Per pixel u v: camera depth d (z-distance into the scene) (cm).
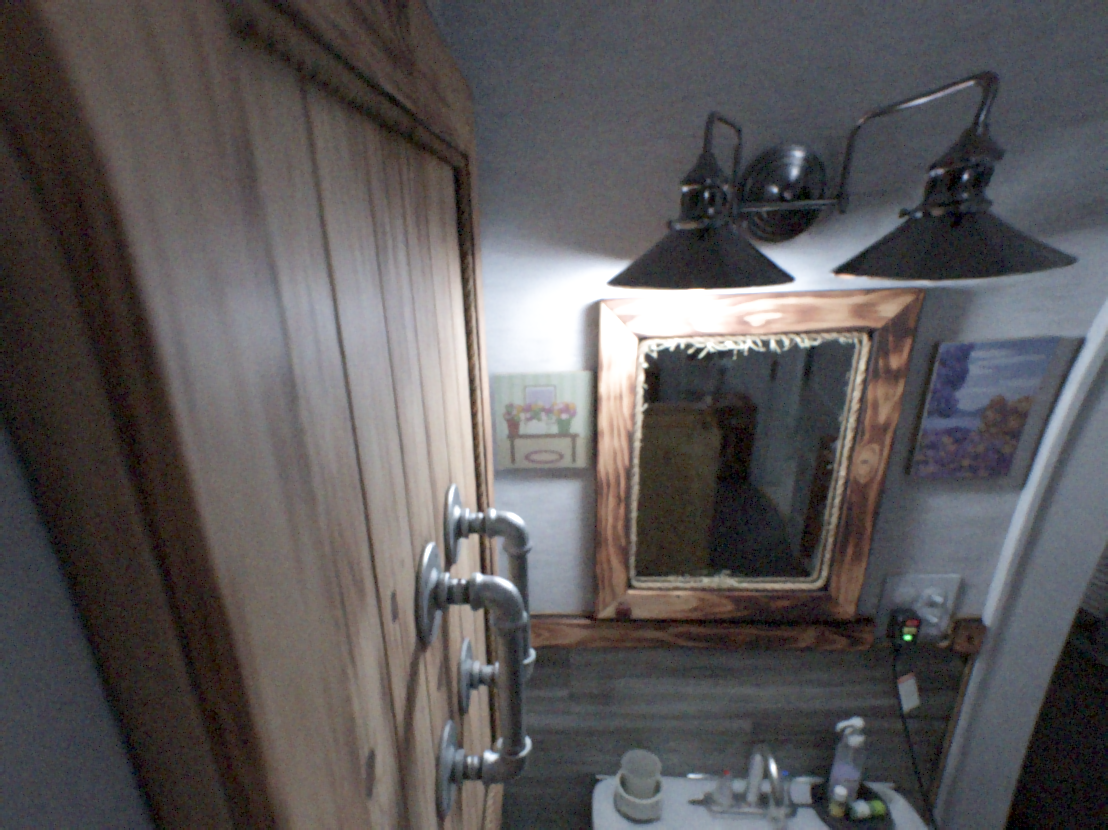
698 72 78.0
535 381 92.7
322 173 28.4
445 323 59.4
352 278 32.4
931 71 77.2
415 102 40.7
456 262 66.5
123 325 13.9
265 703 19.1
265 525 19.2
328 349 29.0
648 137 81.0
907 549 101.4
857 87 77.8
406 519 43.0
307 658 22.3
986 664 107.2
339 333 30.6
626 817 114.4
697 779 112.8
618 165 82.5
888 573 103.3
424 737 48.5
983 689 109.2
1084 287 85.4
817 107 78.7
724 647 108.2
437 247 55.9
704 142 67.7
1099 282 85.2
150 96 14.2
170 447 15.0
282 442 20.4
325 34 25.0
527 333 91.7
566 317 90.4
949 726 112.4
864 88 77.9
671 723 117.2
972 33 76.2
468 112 65.9
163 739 18.8
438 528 54.6
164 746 18.9
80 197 12.9
